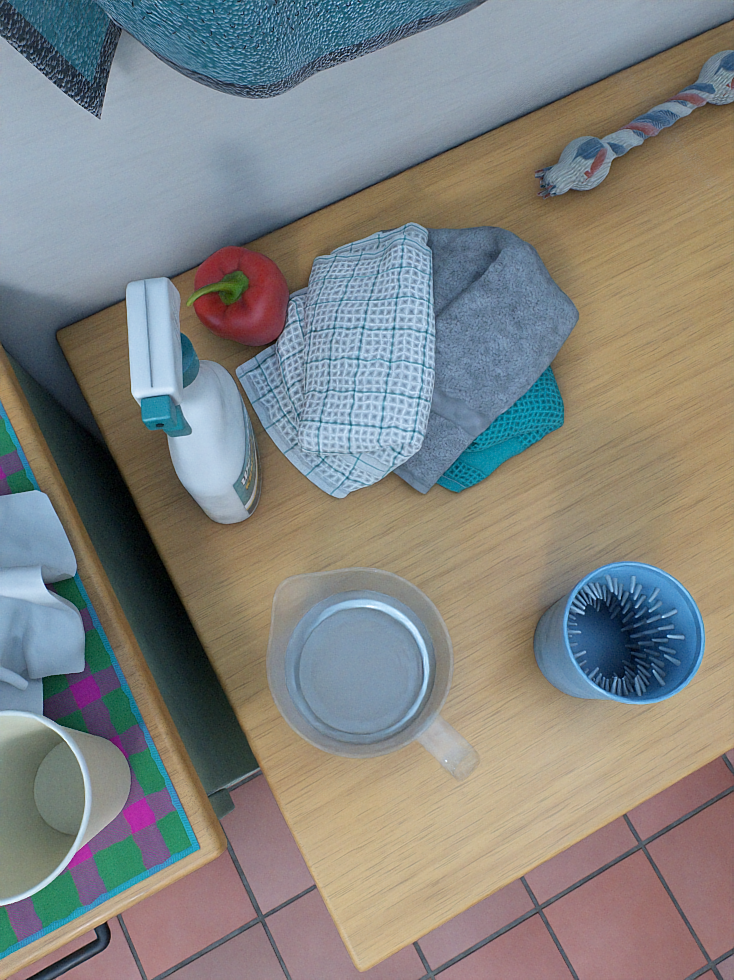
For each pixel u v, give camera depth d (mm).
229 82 419
